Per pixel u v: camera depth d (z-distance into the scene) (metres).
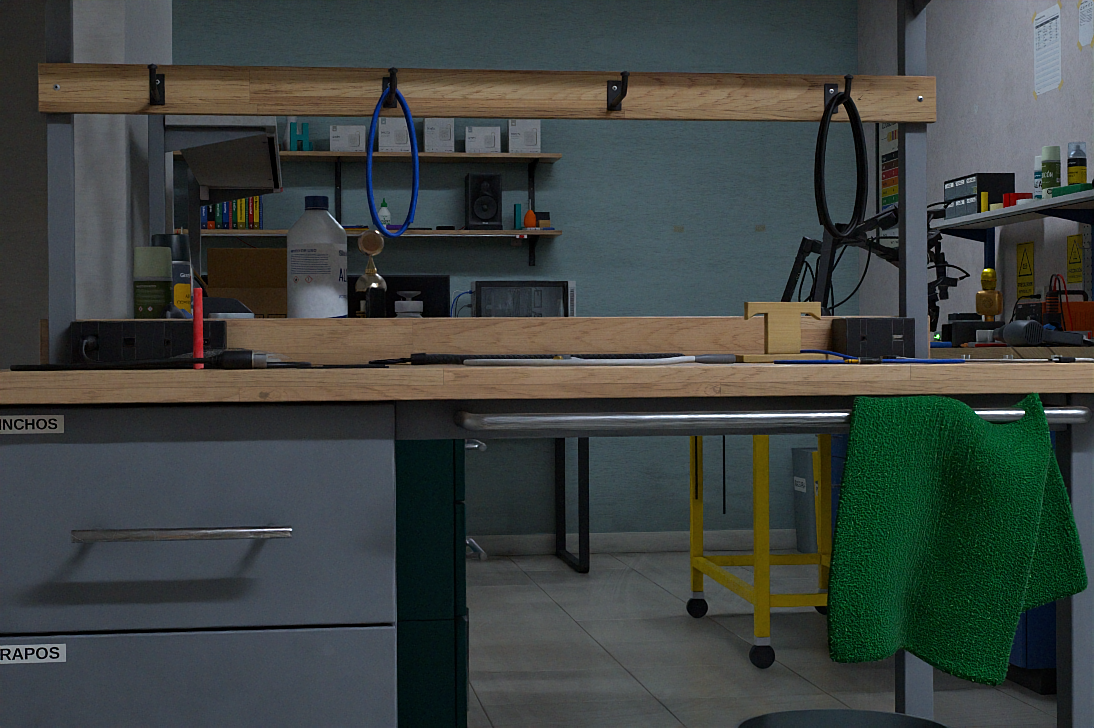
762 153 7.954
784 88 2.264
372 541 1.691
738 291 7.943
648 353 2.148
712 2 7.919
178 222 7.603
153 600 1.664
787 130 7.970
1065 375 1.757
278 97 2.176
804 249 5.630
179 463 1.666
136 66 2.153
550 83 2.222
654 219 7.888
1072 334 4.600
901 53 2.315
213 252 3.969
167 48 4.433
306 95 2.181
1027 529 1.661
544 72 2.221
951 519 1.681
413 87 2.199
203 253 7.618
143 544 1.662
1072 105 5.804
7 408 1.645
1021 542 1.662
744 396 1.713
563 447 7.755
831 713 2.281
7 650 1.645
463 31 7.766
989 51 6.494
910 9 2.303
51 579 1.651
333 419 1.686
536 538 7.812
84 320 2.193
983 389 1.745
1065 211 5.489
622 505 7.877
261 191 4.607
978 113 6.603
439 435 1.725
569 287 7.357
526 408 1.736
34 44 3.878
